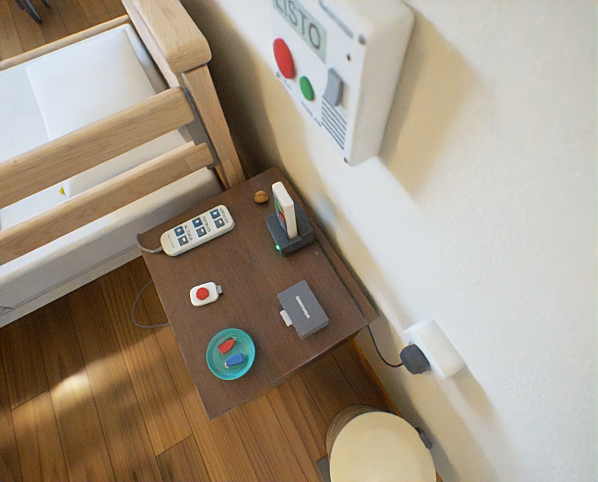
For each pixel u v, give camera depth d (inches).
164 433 46.21
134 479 44.20
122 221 37.85
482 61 8.62
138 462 44.96
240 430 45.92
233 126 51.20
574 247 8.87
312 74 13.86
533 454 16.55
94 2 87.99
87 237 37.16
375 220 19.97
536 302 11.15
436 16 9.19
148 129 27.19
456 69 9.45
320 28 11.48
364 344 42.26
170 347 50.91
